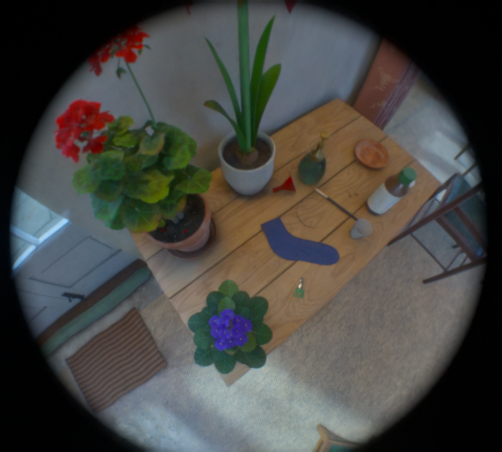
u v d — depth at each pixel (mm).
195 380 1097
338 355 1129
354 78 760
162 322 1211
